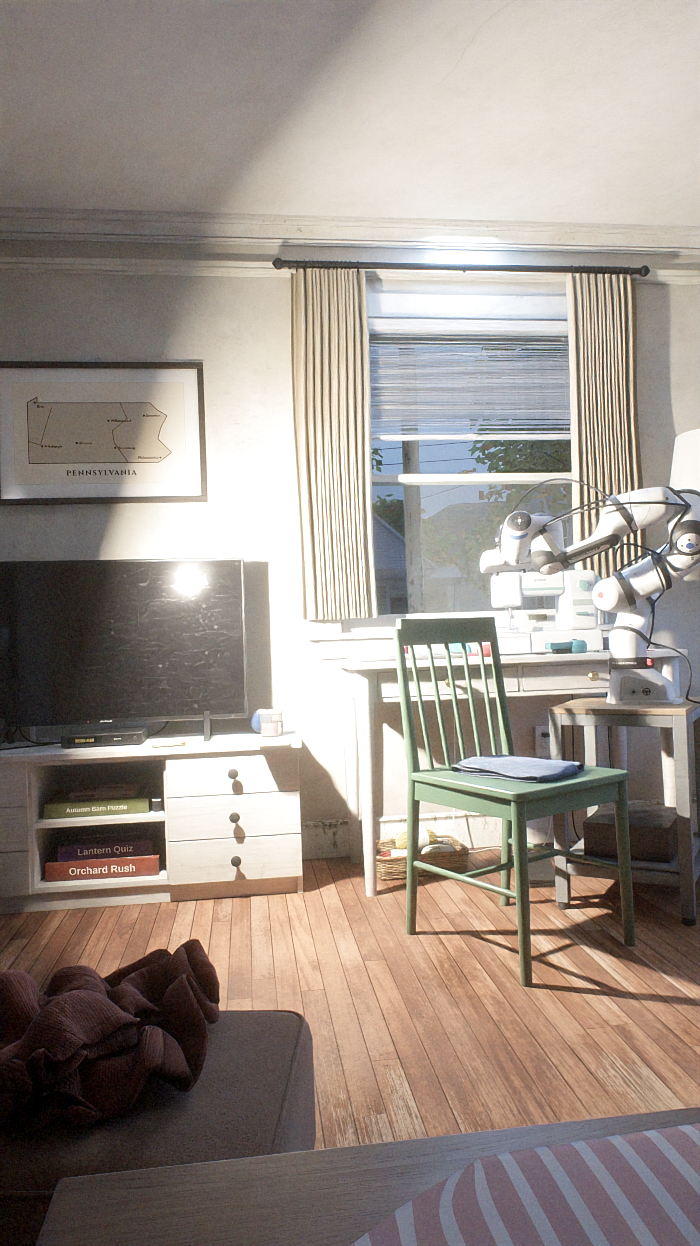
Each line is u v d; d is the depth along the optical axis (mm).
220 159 2742
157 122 2535
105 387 3083
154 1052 839
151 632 2860
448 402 3228
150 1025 889
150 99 2427
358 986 1982
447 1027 1760
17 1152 781
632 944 2169
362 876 2889
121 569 2851
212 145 2663
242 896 2711
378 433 3185
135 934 2392
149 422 3101
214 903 2649
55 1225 572
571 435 3253
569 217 3212
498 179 2924
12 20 2103
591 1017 1782
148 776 3012
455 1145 645
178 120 2529
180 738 2901
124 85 2362
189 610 2877
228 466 3143
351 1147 647
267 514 3158
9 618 2804
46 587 2820
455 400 3244
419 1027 1764
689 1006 1817
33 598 2814
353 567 3113
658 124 2636
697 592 3368
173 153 2699
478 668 2729
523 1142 646
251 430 3156
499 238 3272
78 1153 776
